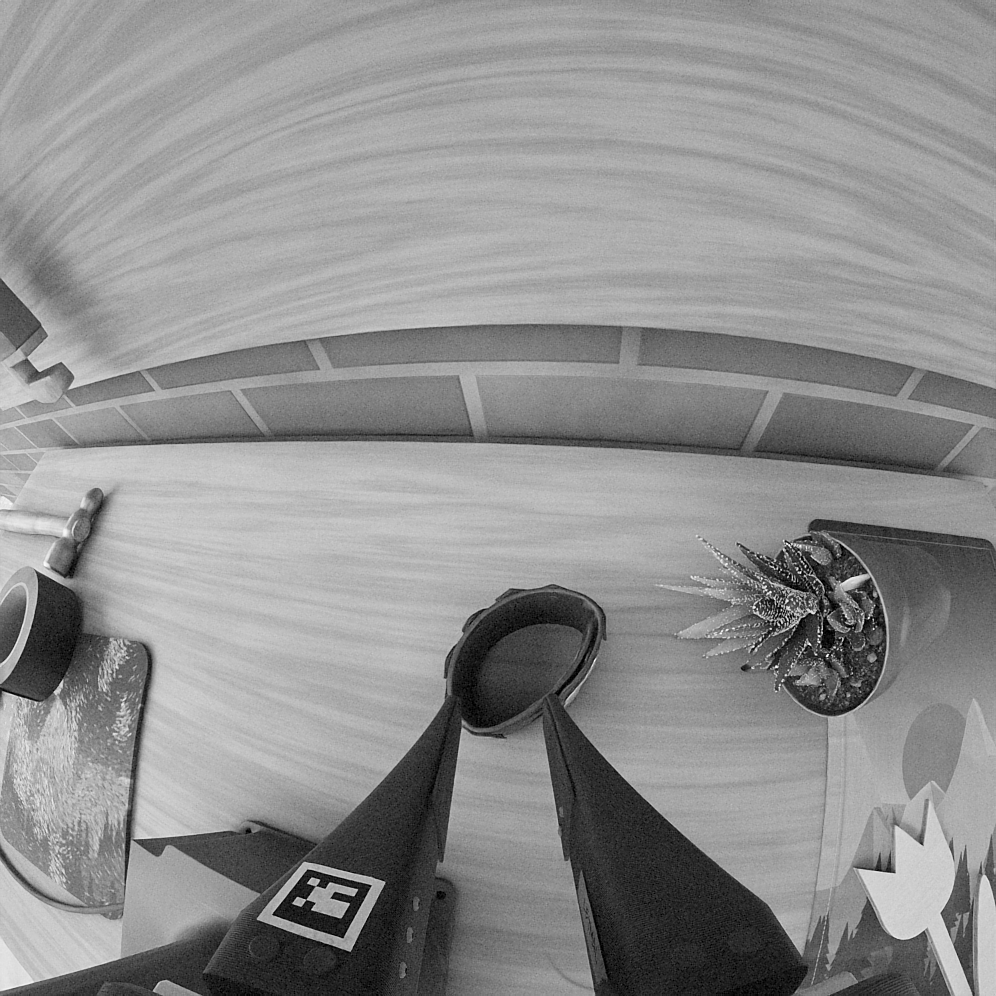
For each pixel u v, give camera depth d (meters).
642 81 0.101
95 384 0.317
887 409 0.222
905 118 0.074
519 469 0.284
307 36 0.090
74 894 0.122
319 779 0.186
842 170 0.104
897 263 0.127
